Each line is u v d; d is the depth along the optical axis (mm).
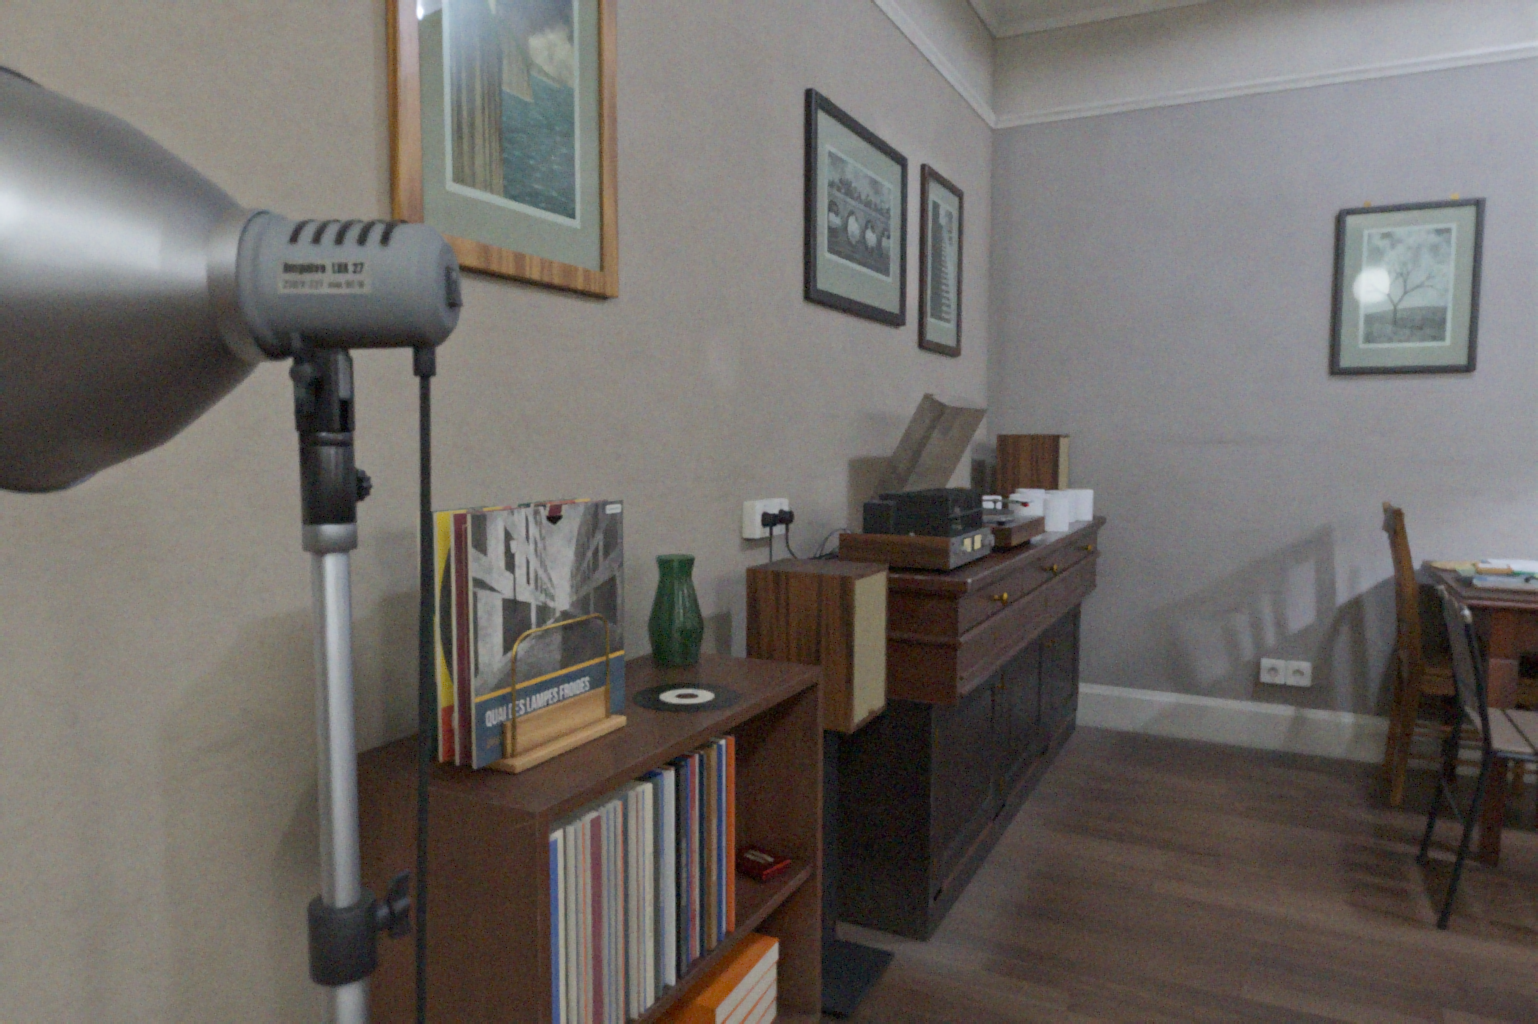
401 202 1346
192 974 1147
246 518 1186
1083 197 3930
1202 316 3766
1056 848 2847
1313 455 3631
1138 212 3842
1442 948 2292
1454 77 3361
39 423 461
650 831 1364
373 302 485
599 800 1300
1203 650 3846
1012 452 3843
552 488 1686
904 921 2337
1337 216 3544
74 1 995
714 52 2100
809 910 1863
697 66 2042
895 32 3044
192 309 472
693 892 1494
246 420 1181
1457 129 3367
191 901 1142
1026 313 4062
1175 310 3807
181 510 1115
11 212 428
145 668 1085
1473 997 2091
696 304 2075
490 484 1553
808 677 1779
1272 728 3741
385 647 1380
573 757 1318
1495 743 2342
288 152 1216
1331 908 2486
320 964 524
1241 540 3759
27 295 432
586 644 1419
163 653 1103
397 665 1401
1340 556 3614
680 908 1444
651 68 1896
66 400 459
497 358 1555
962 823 2545
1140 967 2210
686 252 2033
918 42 3202
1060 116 3938
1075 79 3912
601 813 1271
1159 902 2518
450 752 1267
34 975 997
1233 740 3805
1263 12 3604
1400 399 3497
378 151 1336
